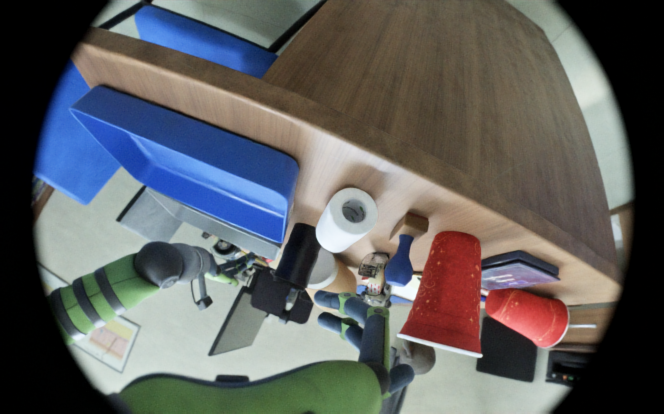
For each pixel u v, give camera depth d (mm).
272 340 1402
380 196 221
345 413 79
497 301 310
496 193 191
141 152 303
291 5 744
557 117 329
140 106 188
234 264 582
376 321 151
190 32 460
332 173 212
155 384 56
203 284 408
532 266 215
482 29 366
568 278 239
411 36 282
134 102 188
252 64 495
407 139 212
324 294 202
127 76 170
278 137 190
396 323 1625
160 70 155
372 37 258
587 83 596
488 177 224
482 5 430
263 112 168
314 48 226
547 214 233
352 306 182
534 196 236
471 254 215
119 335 1160
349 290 463
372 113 212
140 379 57
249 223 341
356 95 215
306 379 83
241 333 1048
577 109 380
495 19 416
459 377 1583
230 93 161
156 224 1029
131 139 274
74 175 517
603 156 780
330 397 80
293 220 363
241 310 964
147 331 1225
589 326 837
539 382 1257
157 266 326
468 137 236
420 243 287
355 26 258
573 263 206
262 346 1375
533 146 271
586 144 336
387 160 174
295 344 1426
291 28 556
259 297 917
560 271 231
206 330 1324
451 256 217
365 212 215
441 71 268
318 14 251
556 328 269
